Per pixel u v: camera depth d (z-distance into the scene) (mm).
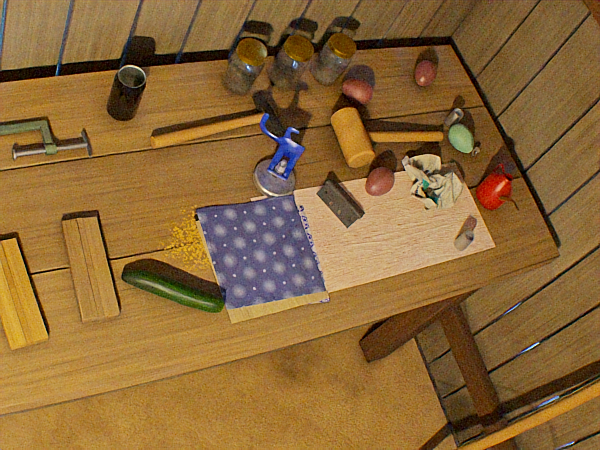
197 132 1607
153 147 1579
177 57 1830
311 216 1604
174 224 1505
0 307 1300
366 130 1778
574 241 1793
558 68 1764
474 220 1731
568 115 1758
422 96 1898
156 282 1388
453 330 2239
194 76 1714
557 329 1879
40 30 1558
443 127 1863
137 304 1397
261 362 2340
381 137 1729
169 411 2179
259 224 1553
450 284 1619
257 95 1716
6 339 1292
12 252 1359
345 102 1806
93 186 1498
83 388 1286
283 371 2344
